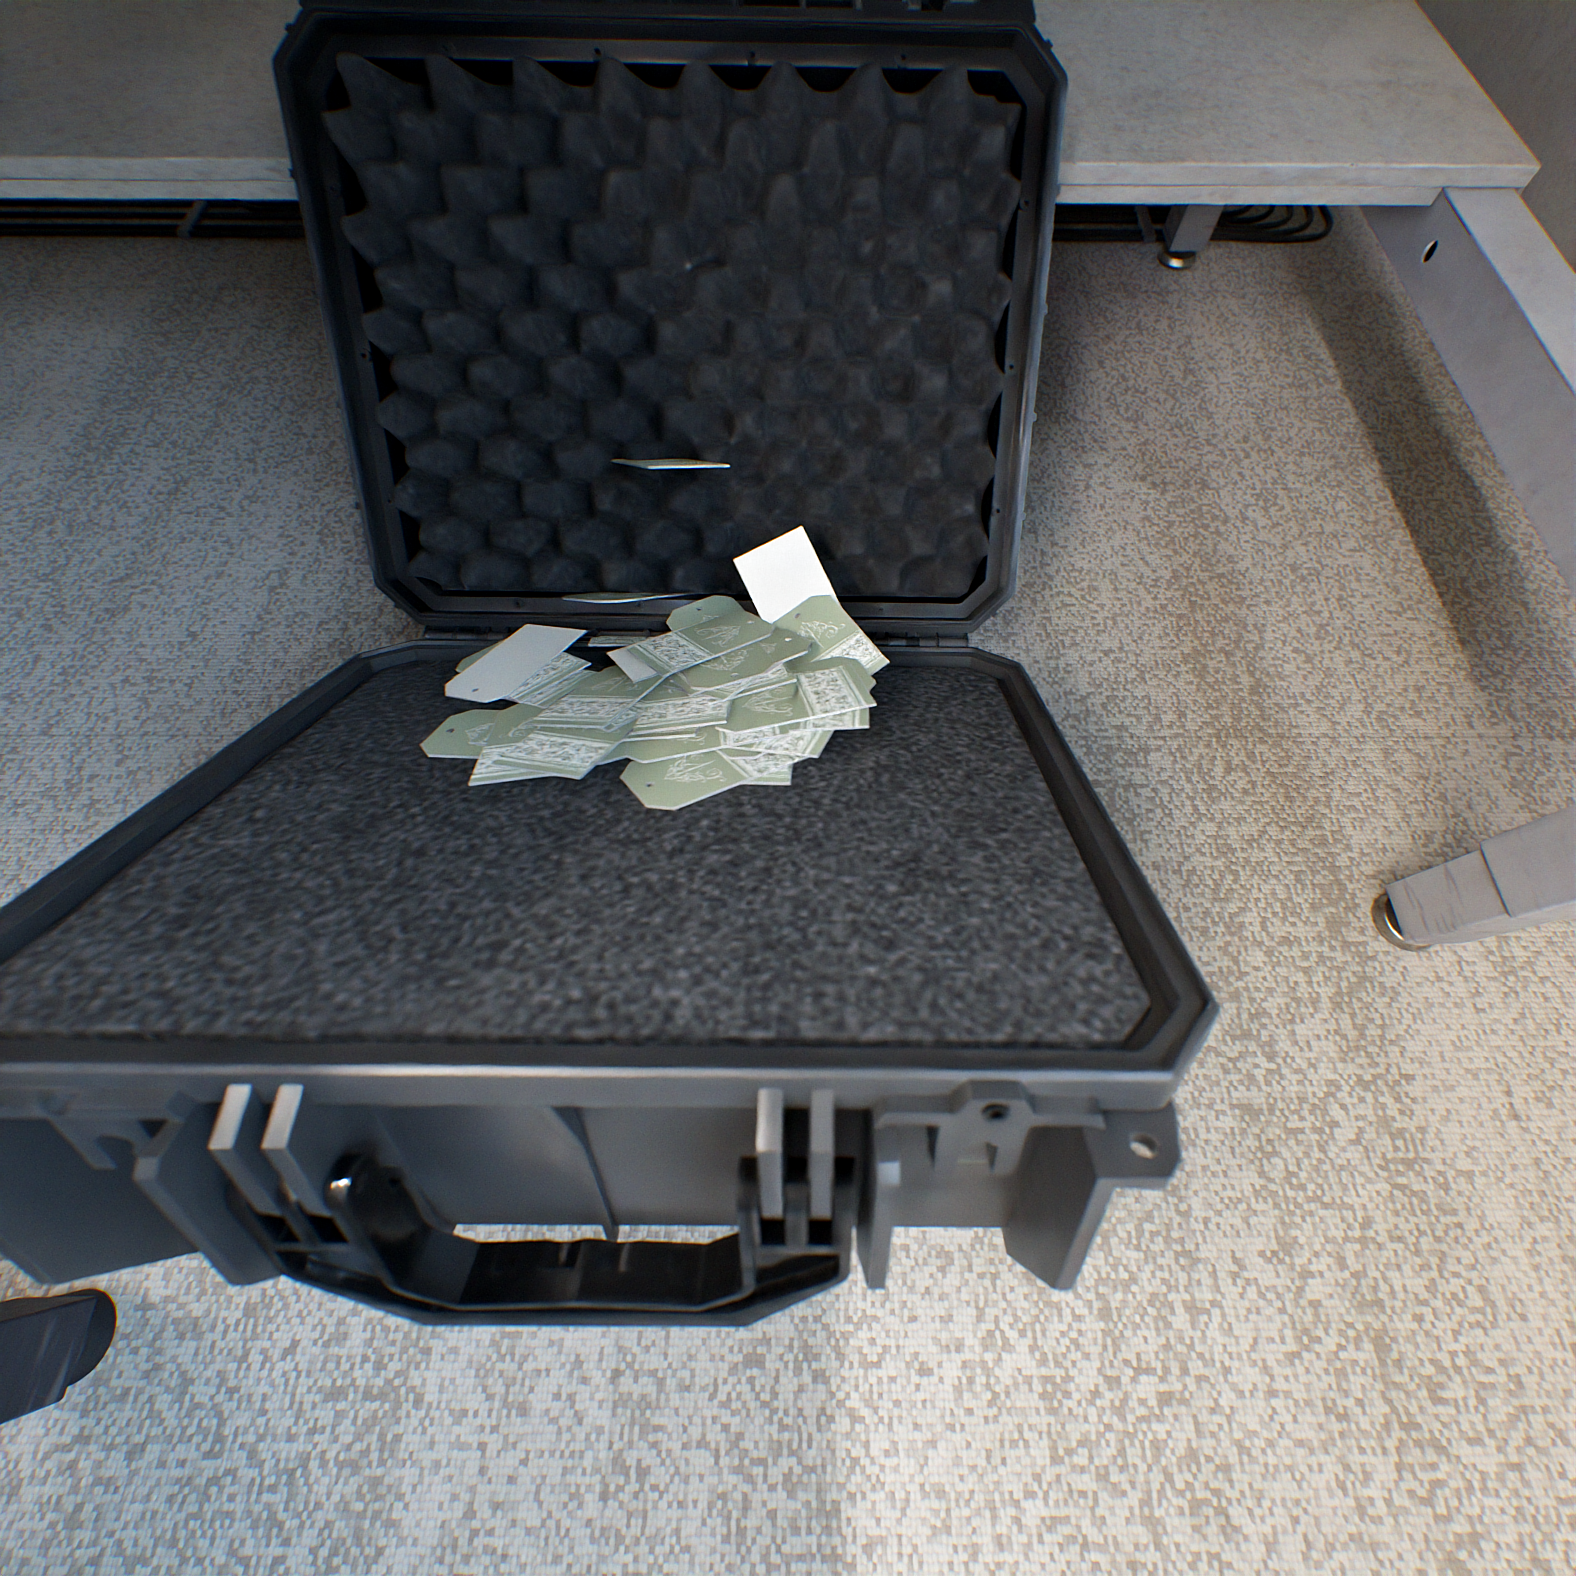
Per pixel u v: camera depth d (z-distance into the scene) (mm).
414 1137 271
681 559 524
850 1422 422
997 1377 432
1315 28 553
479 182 445
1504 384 443
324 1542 399
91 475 738
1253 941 543
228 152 471
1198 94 509
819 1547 400
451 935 280
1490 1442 420
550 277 453
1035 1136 271
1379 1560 399
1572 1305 448
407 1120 264
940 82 423
